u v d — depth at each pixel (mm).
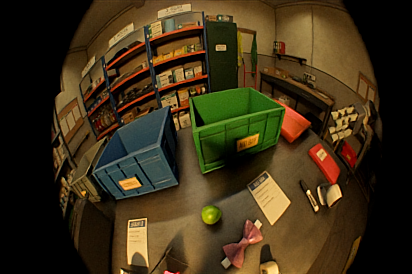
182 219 265
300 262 115
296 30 1322
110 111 1279
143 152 236
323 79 1168
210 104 548
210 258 186
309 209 213
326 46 765
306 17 859
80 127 603
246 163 401
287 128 537
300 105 2047
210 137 317
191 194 326
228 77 1845
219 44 1476
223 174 376
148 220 248
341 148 912
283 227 209
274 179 331
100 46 631
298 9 917
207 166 376
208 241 220
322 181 259
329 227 129
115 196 268
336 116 148
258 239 194
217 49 1513
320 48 941
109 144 306
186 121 1964
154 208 283
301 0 653
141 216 253
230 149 371
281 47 1880
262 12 1586
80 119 591
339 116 139
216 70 1704
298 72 1807
